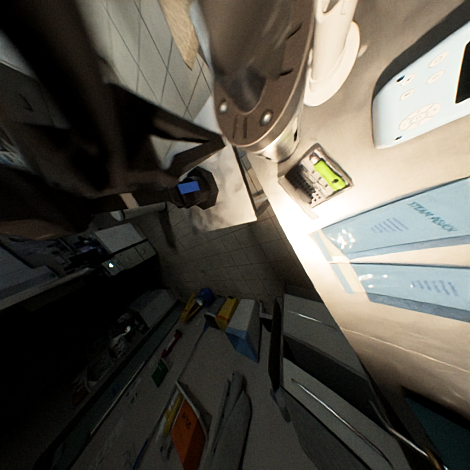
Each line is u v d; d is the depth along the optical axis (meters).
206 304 2.618
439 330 0.310
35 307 2.843
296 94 0.091
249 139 0.104
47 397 3.788
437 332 0.312
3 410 3.982
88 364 3.926
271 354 0.998
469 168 0.218
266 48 0.051
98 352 4.174
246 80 0.073
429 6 0.198
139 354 3.101
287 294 1.314
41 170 1.690
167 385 2.037
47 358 4.314
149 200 0.369
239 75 0.068
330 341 0.935
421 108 0.188
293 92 0.084
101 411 2.545
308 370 1.037
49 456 2.455
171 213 2.250
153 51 1.260
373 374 0.428
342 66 0.223
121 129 0.052
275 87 0.086
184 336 2.601
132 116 0.083
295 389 0.817
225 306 2.195
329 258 0.338
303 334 0.997
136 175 0.080
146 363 2.620
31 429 3.183
